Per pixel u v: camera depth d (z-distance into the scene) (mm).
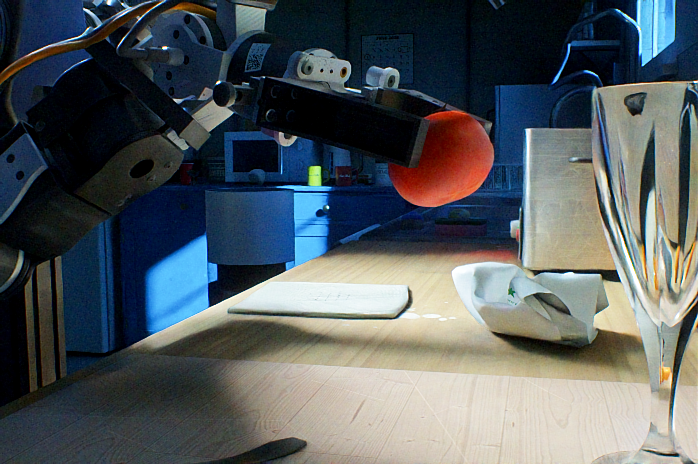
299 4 4267
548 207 993
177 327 724
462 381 537
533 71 4019
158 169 531
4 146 506
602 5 3576
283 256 2073
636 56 1892
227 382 537
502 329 657
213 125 528
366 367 587
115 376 551
